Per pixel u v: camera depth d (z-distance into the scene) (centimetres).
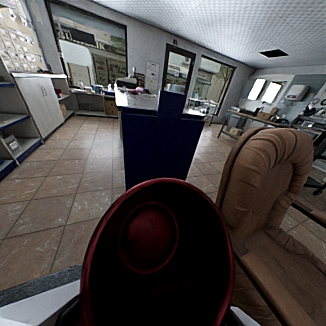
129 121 69.1
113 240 10.6
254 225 61.3
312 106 232.8
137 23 286.9
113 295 6.7
